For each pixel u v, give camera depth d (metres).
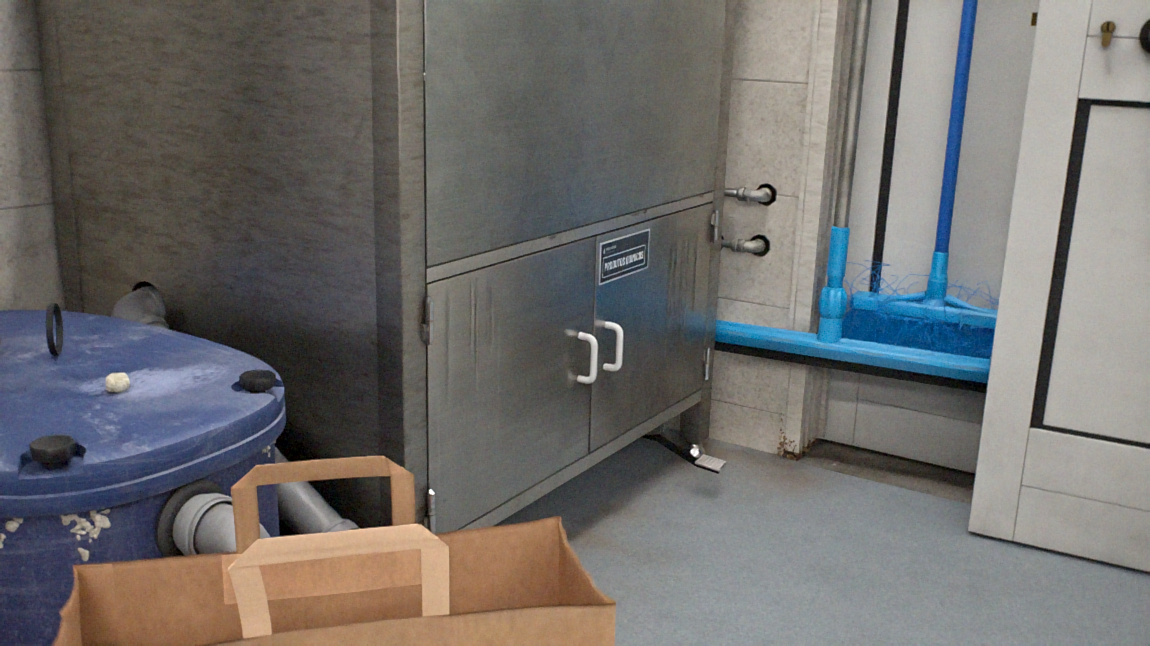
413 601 0.854
